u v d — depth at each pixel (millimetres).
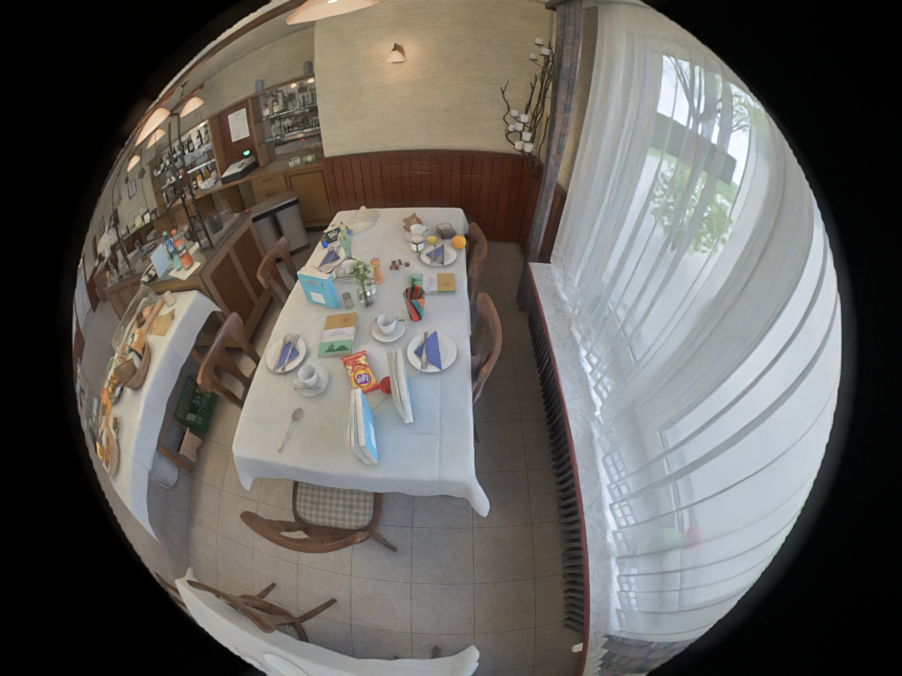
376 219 1914
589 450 1114
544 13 1170
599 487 1010
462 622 1048
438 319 1340
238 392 1840
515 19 1282
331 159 2306
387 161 2394
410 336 1273
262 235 2517
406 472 912
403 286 1475
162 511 1065
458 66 1711
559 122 1294
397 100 1946
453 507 1485
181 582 386
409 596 1141
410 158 2391
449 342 1236
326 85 1730
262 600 694
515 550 1326
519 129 1882
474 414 1858
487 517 1451
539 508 1479
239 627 382
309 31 1453
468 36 1467
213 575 920
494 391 1968
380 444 969
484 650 916
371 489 1027
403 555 1294
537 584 1189
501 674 772
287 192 2601
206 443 1545
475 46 1550
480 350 2180
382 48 1520
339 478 936
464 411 1063
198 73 773
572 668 723
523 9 1167
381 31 1369
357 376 1095
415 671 510
